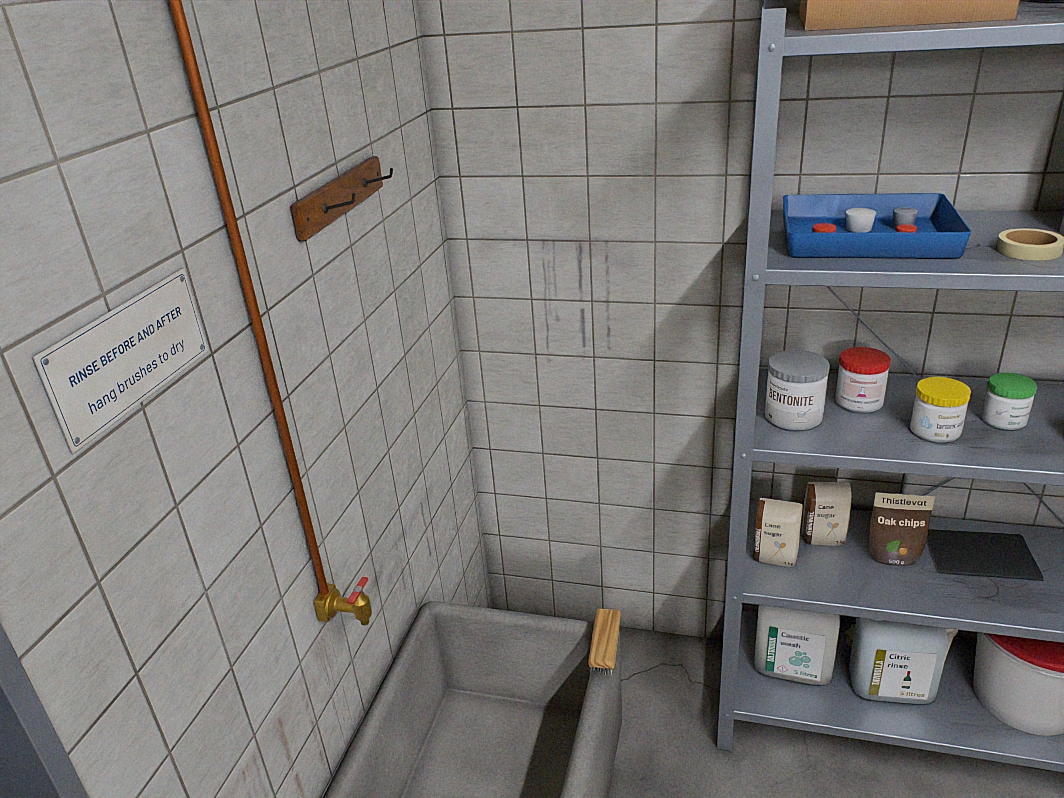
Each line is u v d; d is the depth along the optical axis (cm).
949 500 201.5
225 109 115.0
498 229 196.1
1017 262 142.1
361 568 166.0
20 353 85.3
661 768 206.6
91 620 97.0
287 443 132.9
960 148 163.6
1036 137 159.5
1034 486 194.3
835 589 183.7
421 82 179.8
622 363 205.3
